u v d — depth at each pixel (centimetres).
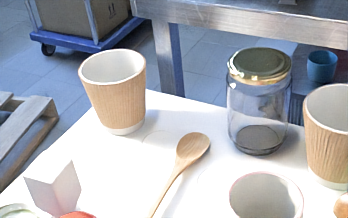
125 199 60.2
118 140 70.2
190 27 258.9
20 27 281.1
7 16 296.8
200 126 71.0
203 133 69.6
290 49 228.7
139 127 71.8
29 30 276.3
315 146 54.8
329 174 56.2
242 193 50.3
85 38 223.6
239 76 56.6
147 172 63.9
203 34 250.5
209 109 74.3
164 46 81.4
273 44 234.4
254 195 51.3
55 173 51.8
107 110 67.2
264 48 61.1
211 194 59.5
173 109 75.3
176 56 83.5
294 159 63.2
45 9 226.8
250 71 56.9
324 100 58.7
